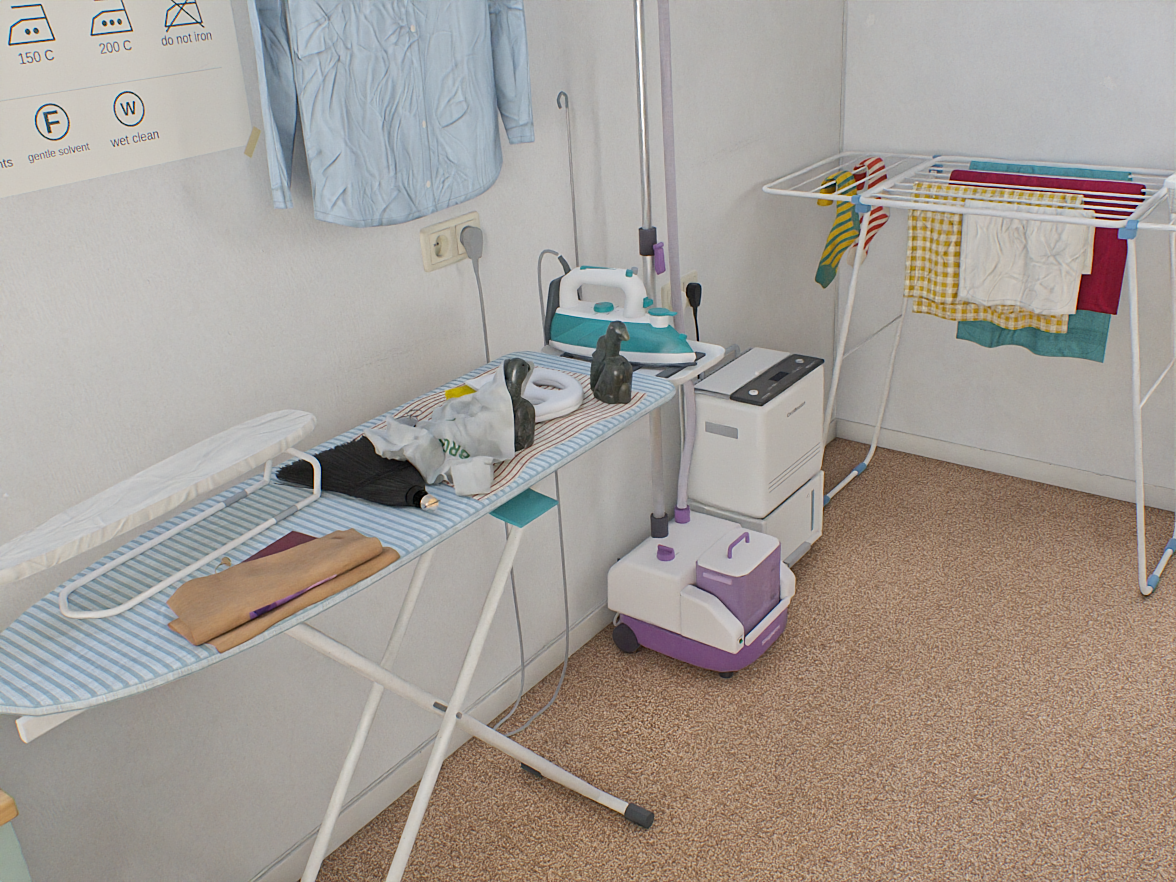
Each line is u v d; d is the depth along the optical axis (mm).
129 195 1579
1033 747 2317
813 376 2821
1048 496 3264
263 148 1738
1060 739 2334
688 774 2308
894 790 2230
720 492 2799
